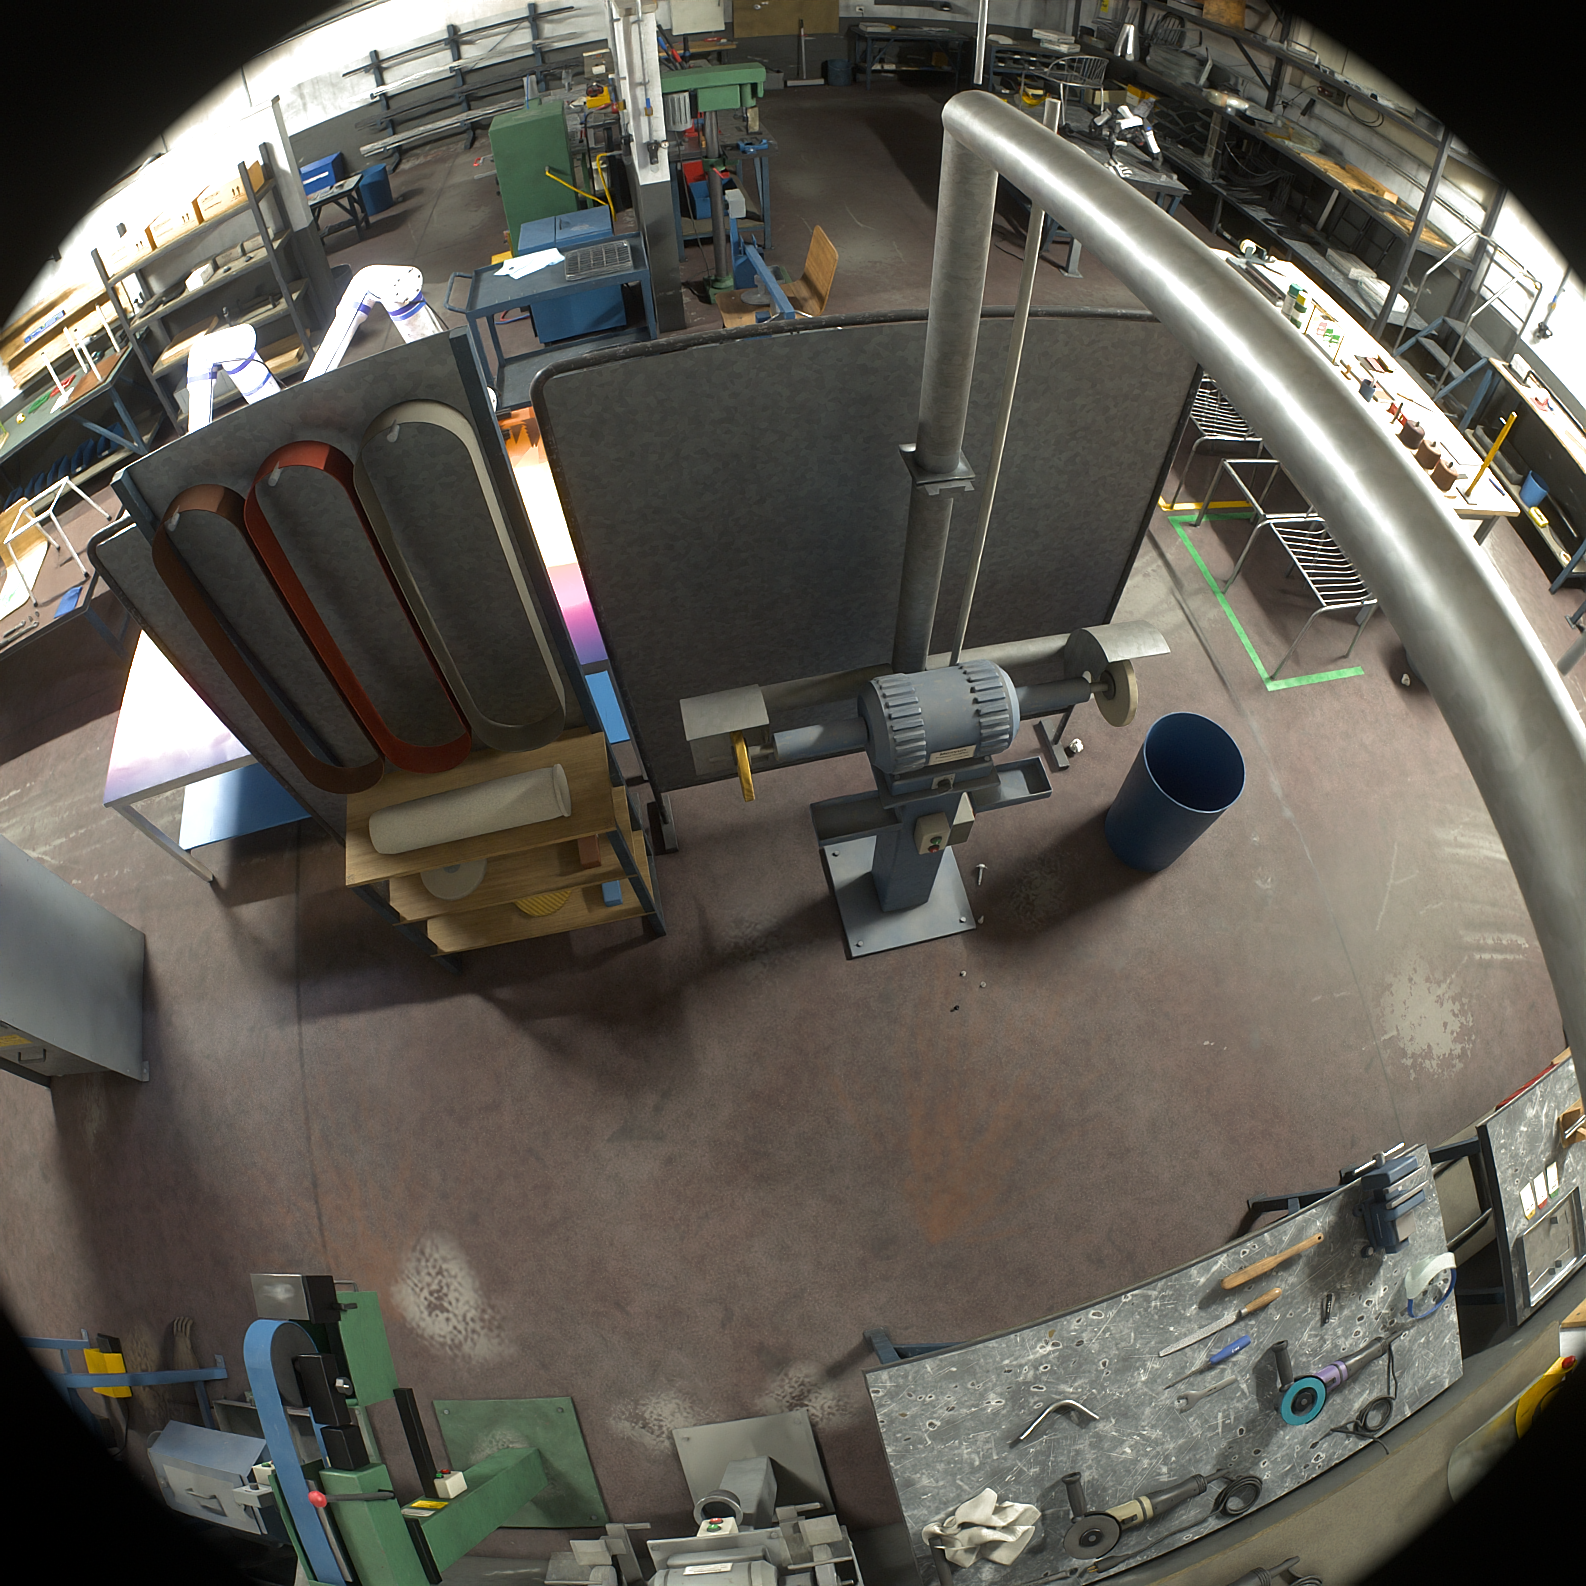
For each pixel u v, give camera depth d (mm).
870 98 6672
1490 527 2707
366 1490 1080
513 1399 2032
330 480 1256
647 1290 2220
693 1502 1901
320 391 1088
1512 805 376
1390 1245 1388
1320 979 2594
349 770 1866
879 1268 2252
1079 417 1639
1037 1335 1427
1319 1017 2534
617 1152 2407
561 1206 2328
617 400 1390
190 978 2608
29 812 2936
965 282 1075
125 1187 2216
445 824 1906
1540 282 2778
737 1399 2069
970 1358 1413
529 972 2653
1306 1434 1247
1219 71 4685
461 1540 1267
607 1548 1126
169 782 2171
